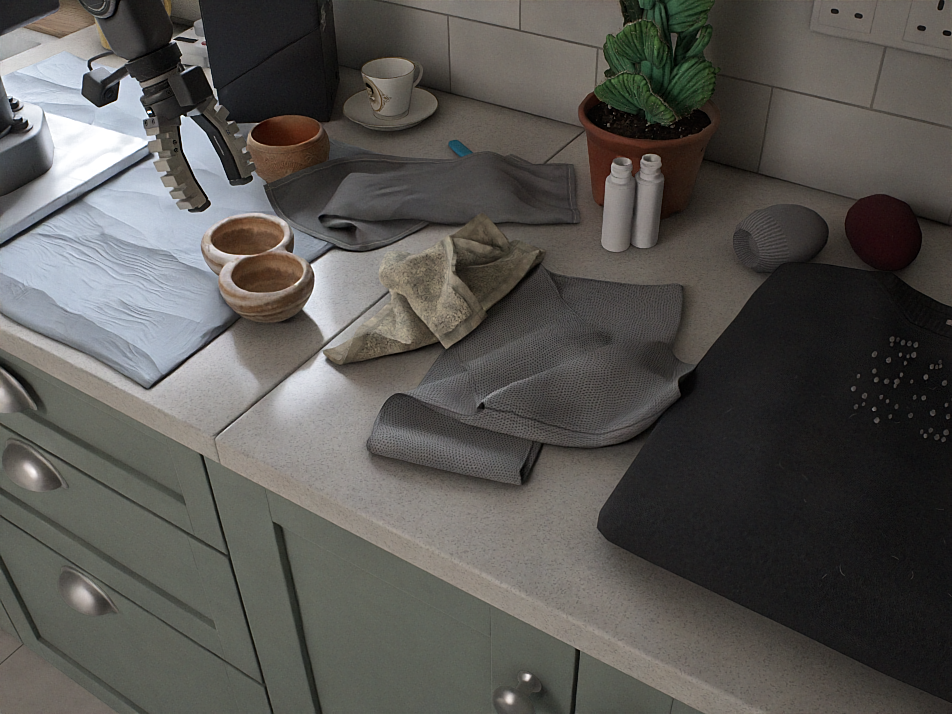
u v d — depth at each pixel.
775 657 0.600
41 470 1.044
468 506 0.701
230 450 0.756
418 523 0.690
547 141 1.134
